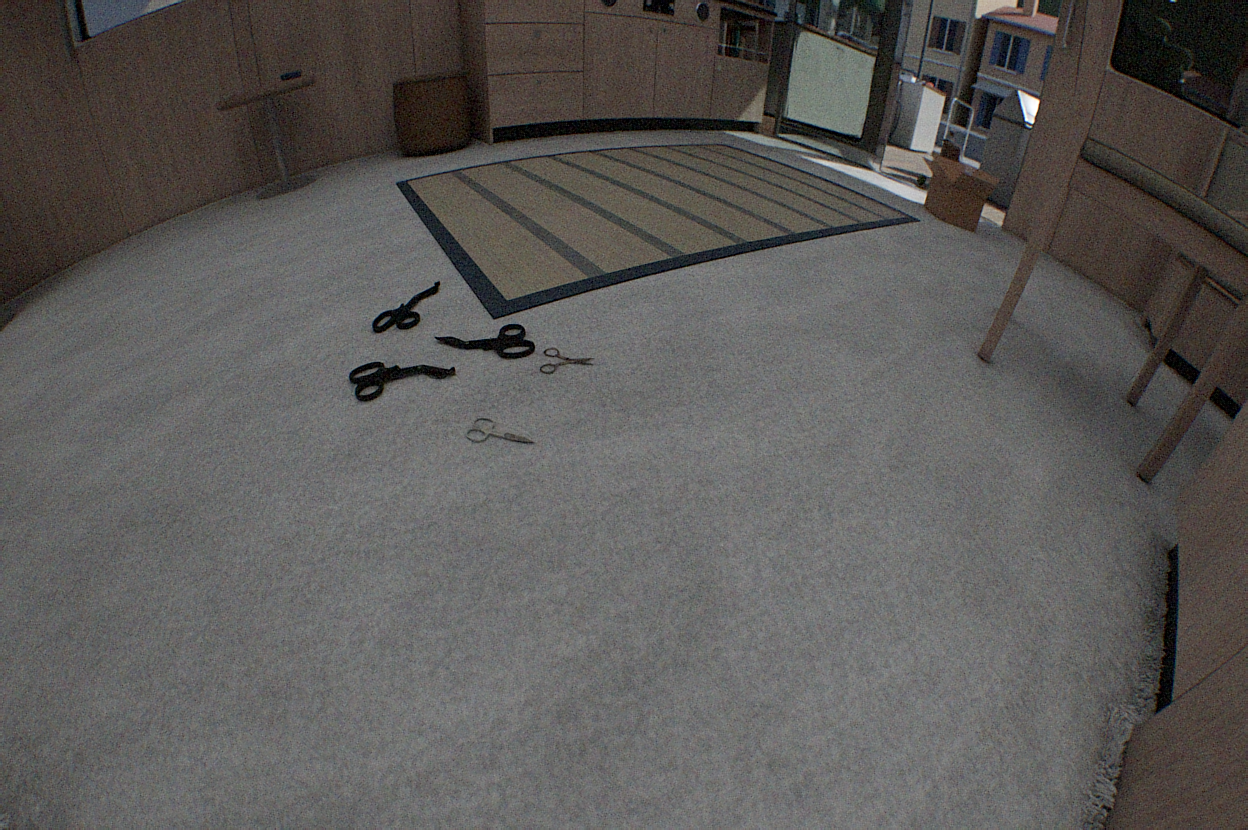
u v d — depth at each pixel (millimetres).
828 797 273
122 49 1147
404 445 552
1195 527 291
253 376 660
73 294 1102
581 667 362
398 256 1023
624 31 2136
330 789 266
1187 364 807
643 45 2236
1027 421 618
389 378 646
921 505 489
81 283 1189
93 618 313
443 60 2154
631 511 488
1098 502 471
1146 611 325
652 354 713
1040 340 871
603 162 1795
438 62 2147
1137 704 251
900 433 588
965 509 480
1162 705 229
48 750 199
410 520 468
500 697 339
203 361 698
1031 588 385
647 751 311
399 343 729
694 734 320
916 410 630
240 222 1442
